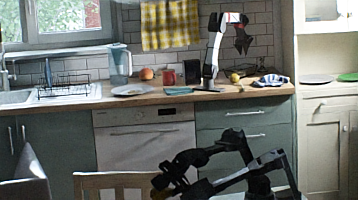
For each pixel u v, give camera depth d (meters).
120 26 4.786
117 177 3.174
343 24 4.468
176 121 4.339
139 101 4.271
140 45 4.818
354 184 4.717
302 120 4.589
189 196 2.455
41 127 4.282
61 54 4.764
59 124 4.286
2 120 4.256
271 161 2.408
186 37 4.763
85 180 3.180
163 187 2.595
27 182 3.542
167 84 4.539
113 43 4.934
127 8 4.757
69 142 4.315
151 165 4.383
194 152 2.620
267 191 3.015
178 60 4.860
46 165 4.337
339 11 4.447
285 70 4.833
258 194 3.032
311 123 4.599
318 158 4.664
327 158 4.669
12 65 4.786
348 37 4.876
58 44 4.908
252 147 4.402
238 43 4.662
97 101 4.269
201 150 2.653
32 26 4.845
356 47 4.896
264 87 4.362
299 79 4.772
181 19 4.731
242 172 2.450
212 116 4.341
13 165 4.323
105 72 4.842
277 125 4.382
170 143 4.360
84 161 4.348
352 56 4.908
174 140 4.357
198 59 4.534
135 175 3.160
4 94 4.671
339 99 4.584
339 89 4.561
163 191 2.674
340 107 4.589
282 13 4.778
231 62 4.887
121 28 4.789
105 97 4.356
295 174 4.463
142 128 4.327
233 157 4.408
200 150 2.650
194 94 4.295
